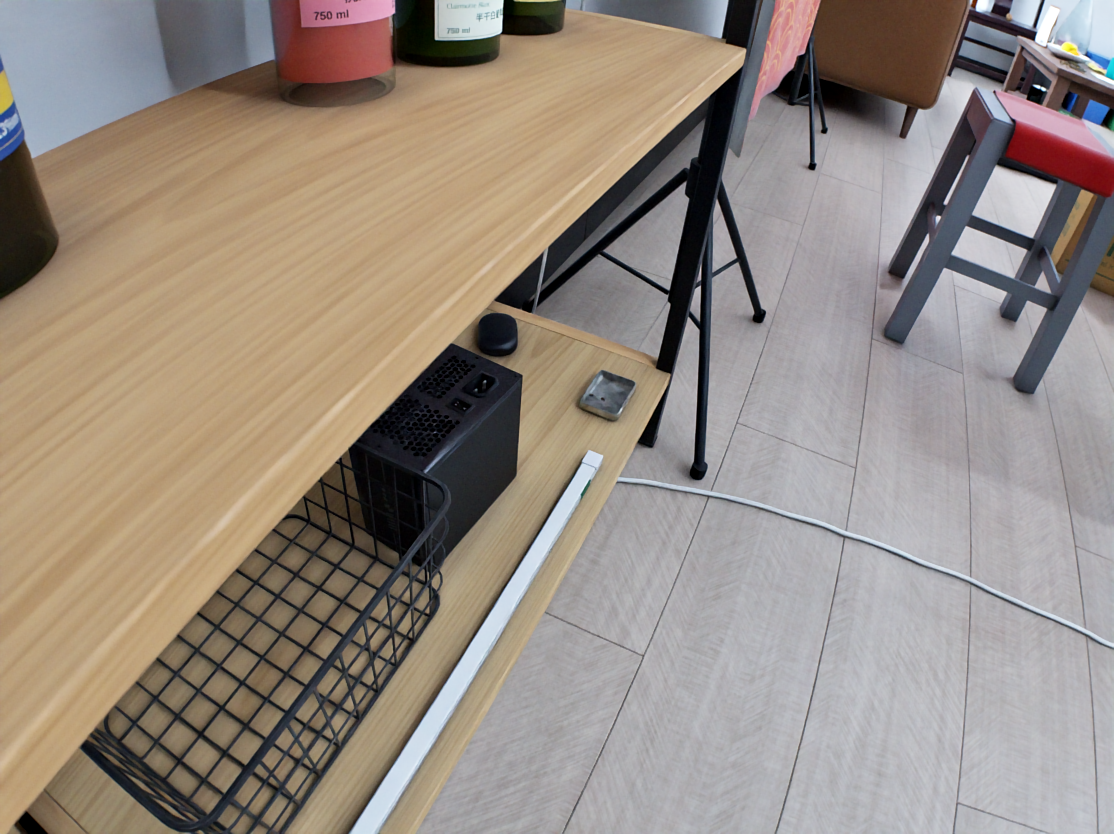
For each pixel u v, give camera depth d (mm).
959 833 552
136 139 314
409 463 515
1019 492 917
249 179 275
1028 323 1305
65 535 135
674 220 1463
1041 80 3373
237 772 450
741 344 1134
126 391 172
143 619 126
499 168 293
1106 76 2180
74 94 333
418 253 233
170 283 212
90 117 350
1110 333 1327
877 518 865
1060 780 585
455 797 577
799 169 1800
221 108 349
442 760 477
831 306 1256
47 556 130
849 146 2033
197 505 146
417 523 555
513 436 639
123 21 341
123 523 140
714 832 563
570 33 527
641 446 937
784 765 613
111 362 180
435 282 220
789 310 1230
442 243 239
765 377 1073
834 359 1127
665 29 581
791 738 635
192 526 142
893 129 2284
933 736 633
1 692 106
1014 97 1027
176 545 137
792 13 1121
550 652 700
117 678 122
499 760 608
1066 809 560
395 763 462
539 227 259
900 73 2031
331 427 174
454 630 563
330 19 314
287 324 199
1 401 165
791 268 1352
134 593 127
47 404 165
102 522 139
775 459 936
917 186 1840
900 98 2095
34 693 107
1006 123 884
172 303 204
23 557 129
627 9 1119
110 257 224
